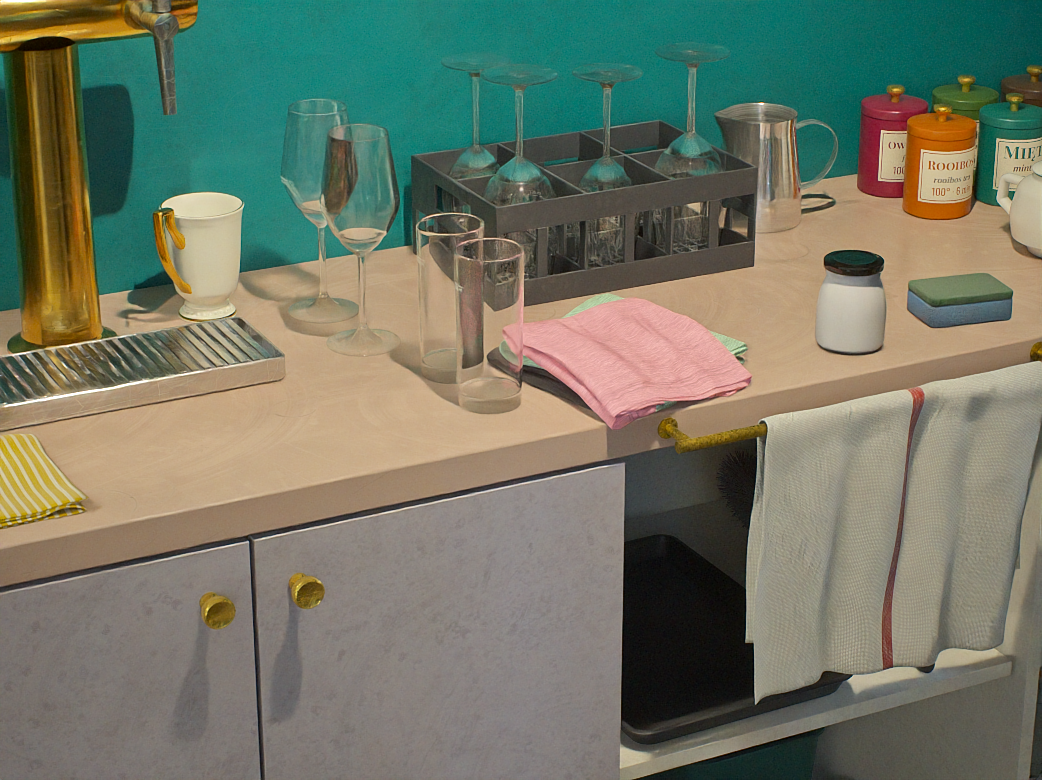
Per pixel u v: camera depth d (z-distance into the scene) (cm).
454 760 225.6
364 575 213.8
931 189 275.4
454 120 266.0
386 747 221.4
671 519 294.6
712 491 299.2
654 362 227.7
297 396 226.8
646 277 255.4
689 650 262.5
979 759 271.5
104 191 249.8
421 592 217.3
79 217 231.6
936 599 238.2
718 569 276.0
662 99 277.7
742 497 288.6
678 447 219.2
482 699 224.7
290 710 215.1
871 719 291.1
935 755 279.6
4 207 245.4
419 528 214.8
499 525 218.8
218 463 212.1
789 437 223.6
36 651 201.2
